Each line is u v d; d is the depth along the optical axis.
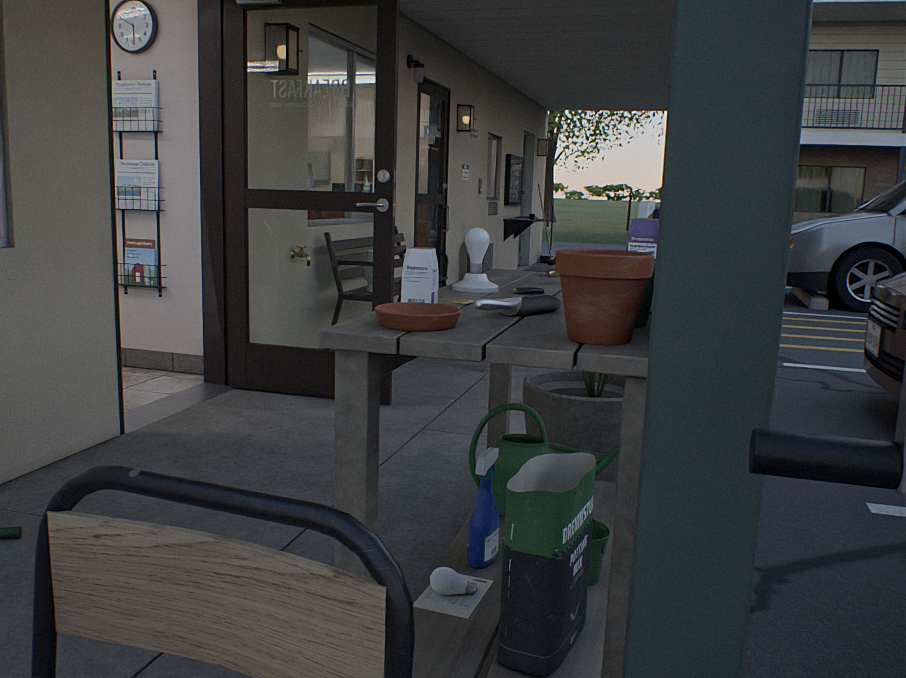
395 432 3.638
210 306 4.334
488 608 1.673
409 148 6.765
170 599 0.697
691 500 0.588
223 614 0.681
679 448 0.585
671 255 0.565
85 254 3.171
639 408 1.184
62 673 1.753
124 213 4.596
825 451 0.381
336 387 1.320
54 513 0.711
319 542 2.474
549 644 1.417
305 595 0.638
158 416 3.743
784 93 0.527
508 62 8.489
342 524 0.614
